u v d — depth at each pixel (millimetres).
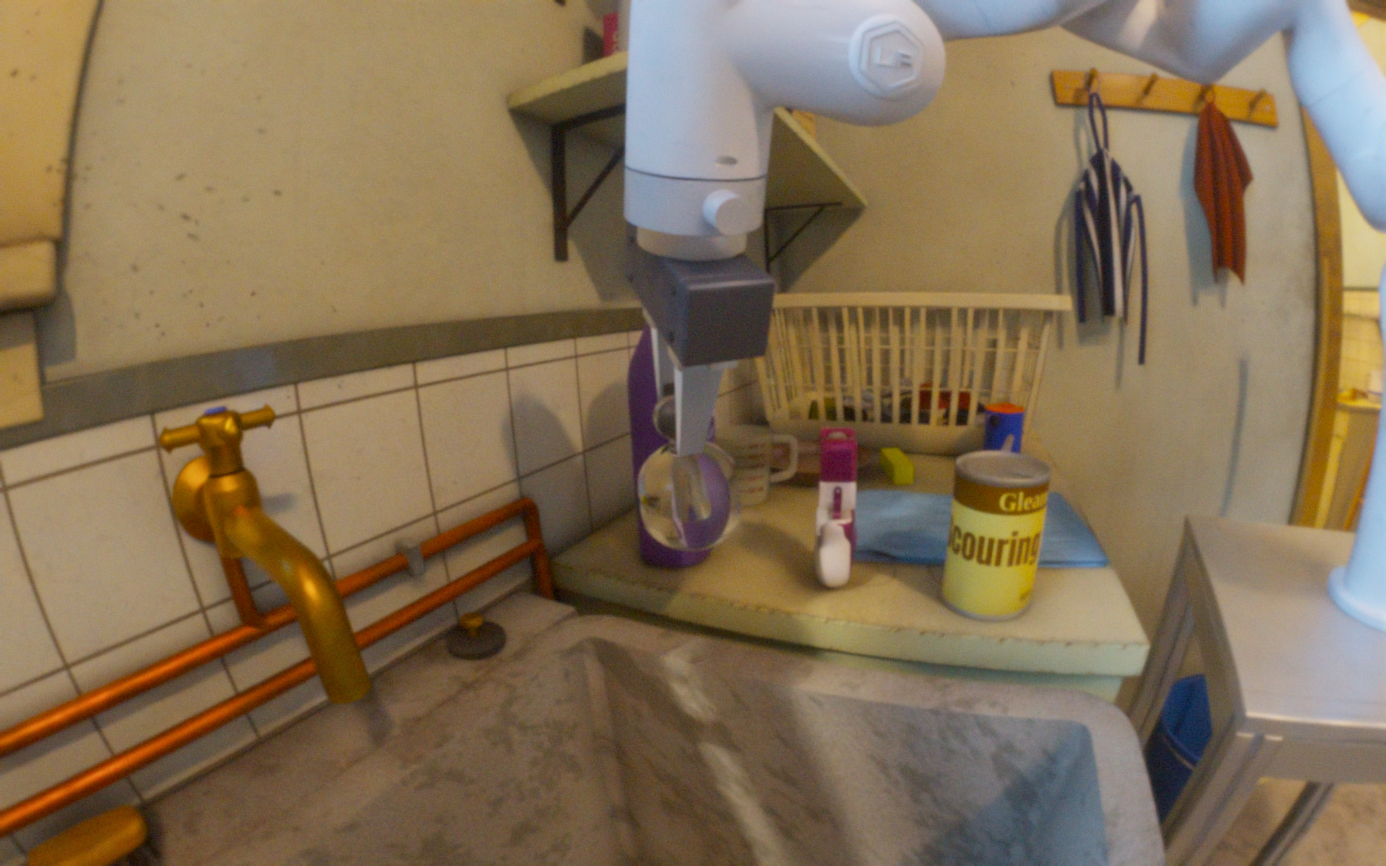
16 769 88
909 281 1146
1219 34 207
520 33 471
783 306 841
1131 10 245
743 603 449
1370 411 1137
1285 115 620
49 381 154
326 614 174
